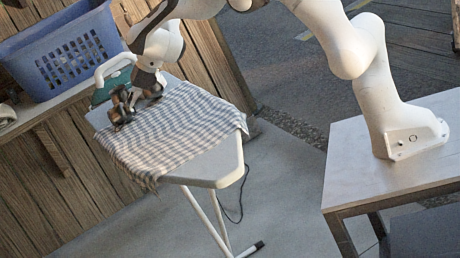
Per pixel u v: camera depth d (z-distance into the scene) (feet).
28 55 10.068
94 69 10.592
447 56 13.125
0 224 11.978
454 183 6.036
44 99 10.448
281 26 18.375
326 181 6.759
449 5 15.081
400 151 6.605
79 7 11.305
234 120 7.242
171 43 7.137
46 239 12.363
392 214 9.726
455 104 6.992
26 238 12.217
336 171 6.838
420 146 6.552
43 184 12.104
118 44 10.701
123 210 13.128
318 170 11.506
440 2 15.420
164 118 8.114
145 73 7.563
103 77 10.330
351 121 7.566
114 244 12.180
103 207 12.637
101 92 9.610
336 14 6.158
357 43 6.084
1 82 11.424
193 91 8.454
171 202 12.628
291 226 10.470
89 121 9.108
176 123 7.840
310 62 15.534
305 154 12.126
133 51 7.071
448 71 12.602
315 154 11.987
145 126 8.144
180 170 6.806
